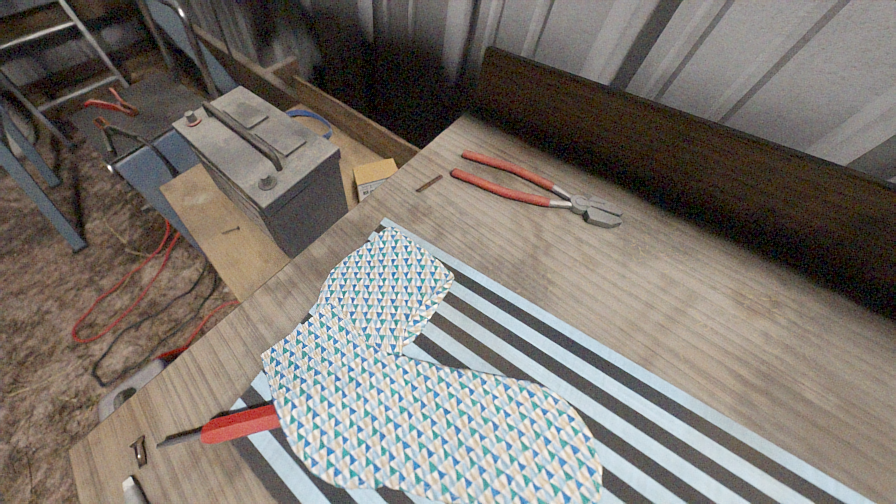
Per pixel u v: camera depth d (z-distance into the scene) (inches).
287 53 55.27
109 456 10.23
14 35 74.65
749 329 11.31
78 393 40.25
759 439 9.34
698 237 13.67
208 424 10.04
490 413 10.03
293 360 11.26
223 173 22.05
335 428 10.02
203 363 11.80
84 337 44.69
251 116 25.02
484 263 13.57
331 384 10.61
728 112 18.83
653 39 19.44
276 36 56.01
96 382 40.91
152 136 31.38
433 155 17.88
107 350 43.03
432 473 9.23
